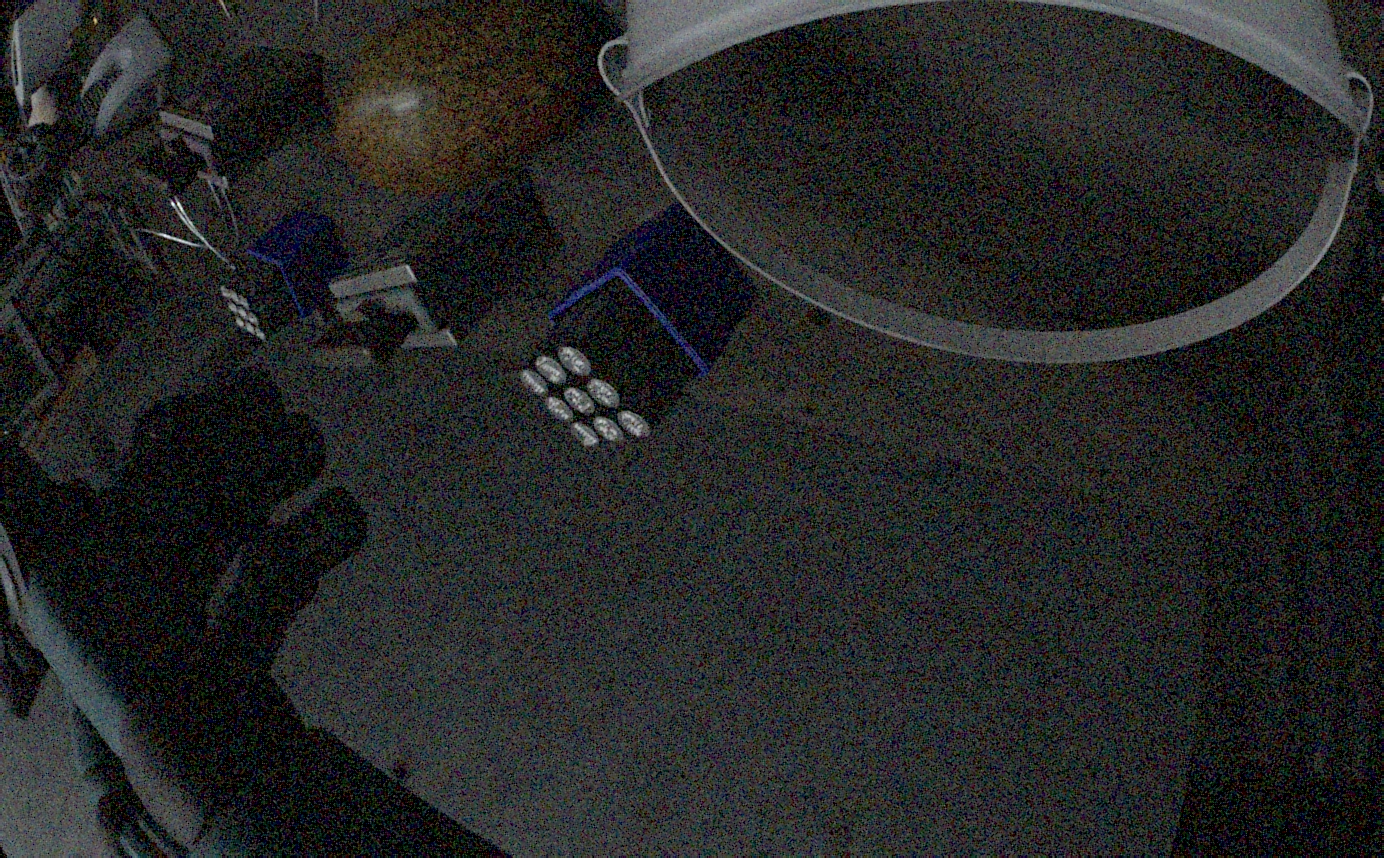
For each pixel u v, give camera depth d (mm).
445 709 314
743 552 359
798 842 246
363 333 215
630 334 209
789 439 409
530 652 334
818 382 272
